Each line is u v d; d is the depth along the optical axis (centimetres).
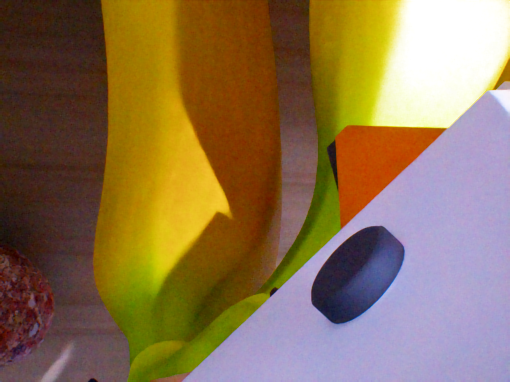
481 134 6.4
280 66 27.5
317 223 14.6
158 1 21.0
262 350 6.7
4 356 26.3
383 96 14.6
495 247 5.3
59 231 28.5
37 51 25.9
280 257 30.5
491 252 5.3
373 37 14.8
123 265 16.6
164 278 15.8
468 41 14.9
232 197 17.7
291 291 7.0
